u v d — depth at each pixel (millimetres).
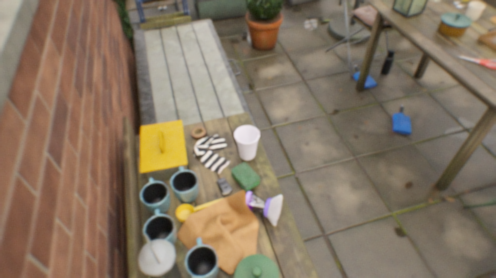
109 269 895
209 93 1842
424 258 1796
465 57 1802
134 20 3690
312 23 3571
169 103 1790
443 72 2930
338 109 2623
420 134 2422
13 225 496
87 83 1099
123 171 1347
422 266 1763
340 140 2396
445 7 2200
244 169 1163
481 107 2611
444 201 2033
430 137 2401
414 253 1812
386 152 2310
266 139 2418
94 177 942
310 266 957
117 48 1925
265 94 2768
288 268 954
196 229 998
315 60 3094
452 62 1772
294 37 3382
